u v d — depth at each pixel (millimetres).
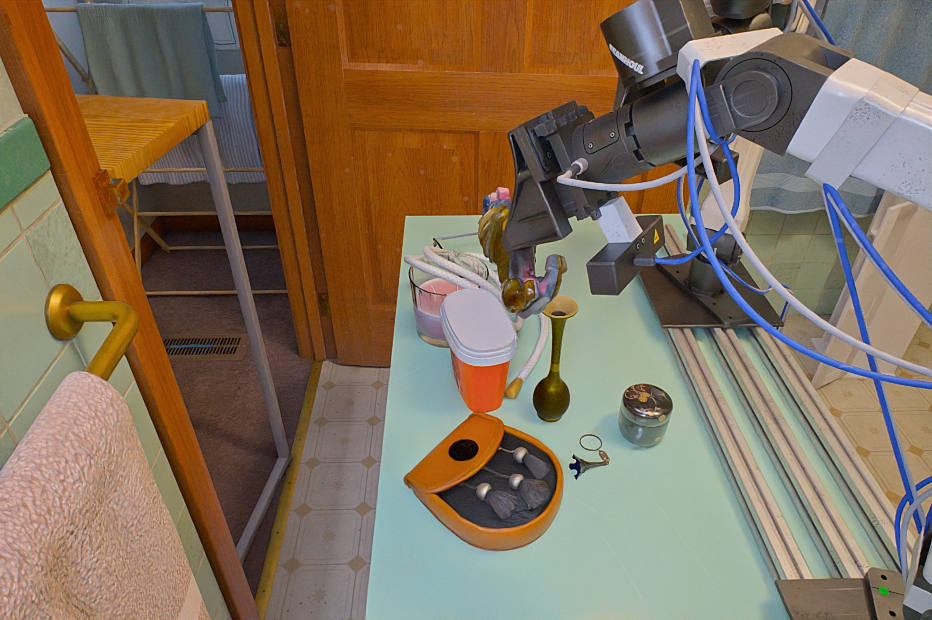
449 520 741
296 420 1881
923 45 1655
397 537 750
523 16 1409
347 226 1756
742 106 434
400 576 711
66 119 588
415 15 1425
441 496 763
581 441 871
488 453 797
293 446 1798
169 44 1831
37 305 552
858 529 763
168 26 1805
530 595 694
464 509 747
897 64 1707
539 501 746
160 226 2699
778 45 427
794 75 410
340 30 1458
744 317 1020
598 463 832
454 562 725
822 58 437
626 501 793
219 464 1749
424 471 786
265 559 1518
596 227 1346
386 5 1418
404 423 895
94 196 633
